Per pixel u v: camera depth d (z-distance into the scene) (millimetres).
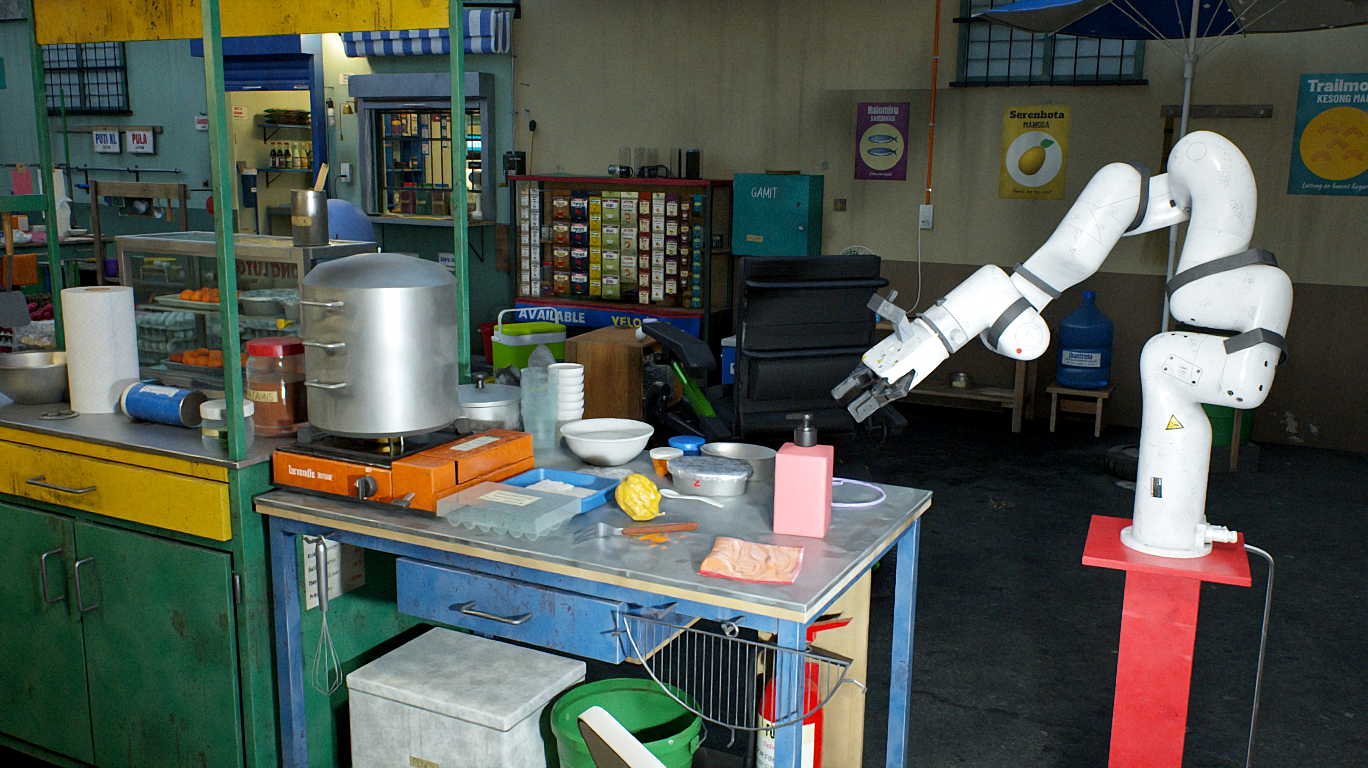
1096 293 6114
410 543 1812
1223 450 5257
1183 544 1681
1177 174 1698
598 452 2104
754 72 6759
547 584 1705
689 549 1705
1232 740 2826
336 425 1886
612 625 1658
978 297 1737
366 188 8081
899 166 6469
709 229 6679
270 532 1944
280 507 1902
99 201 9458
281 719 2009
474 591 1762
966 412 6434
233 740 2015
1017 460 5424
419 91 7638
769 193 6598
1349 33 5418
